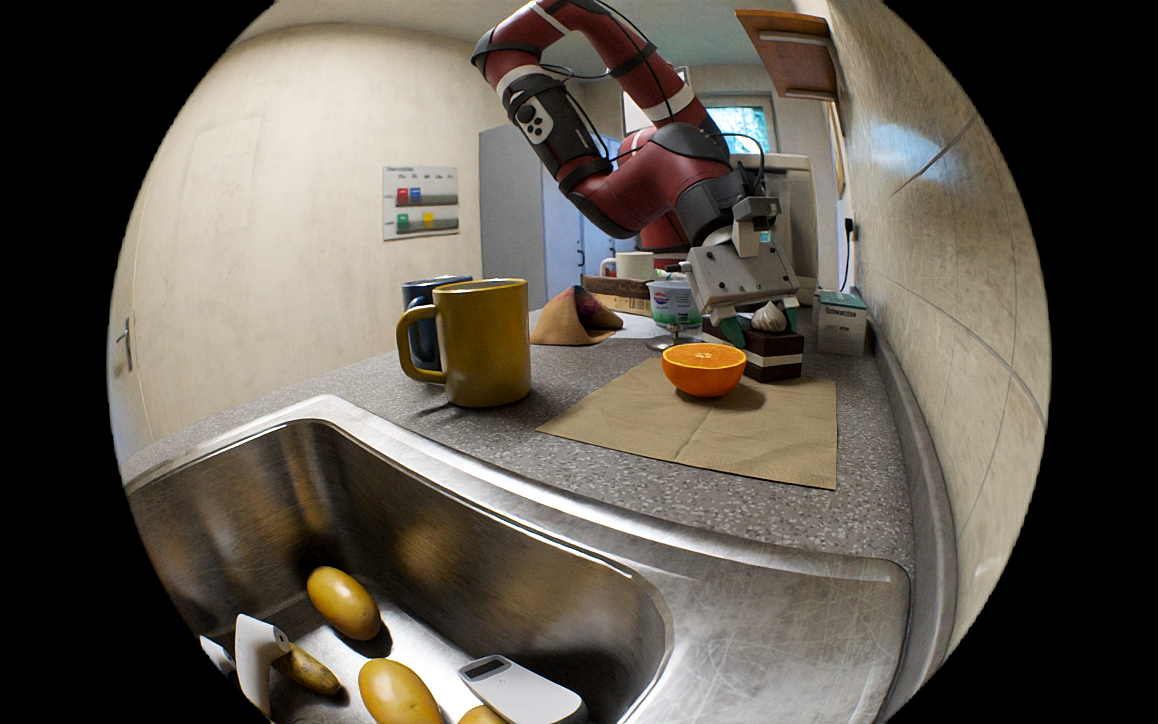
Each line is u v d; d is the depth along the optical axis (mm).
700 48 2245
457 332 318
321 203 1621
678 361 330
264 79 1000
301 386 404
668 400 337
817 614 112
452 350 325
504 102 560
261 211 1333
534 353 496
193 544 181
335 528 330
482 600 227
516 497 213
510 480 227
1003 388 74
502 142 2300
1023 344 54
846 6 161
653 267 867
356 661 229
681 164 424
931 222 182
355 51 1425
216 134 895
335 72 1389
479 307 311
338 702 170
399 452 260
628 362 448
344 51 1363
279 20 703
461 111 2218
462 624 255
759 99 2545
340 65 1392
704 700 88
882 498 174
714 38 2021
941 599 64
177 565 143
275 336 1537
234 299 1304
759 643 107
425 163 2107
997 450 71
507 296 319
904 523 147
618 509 198
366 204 1852
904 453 202
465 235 2477
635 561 162
